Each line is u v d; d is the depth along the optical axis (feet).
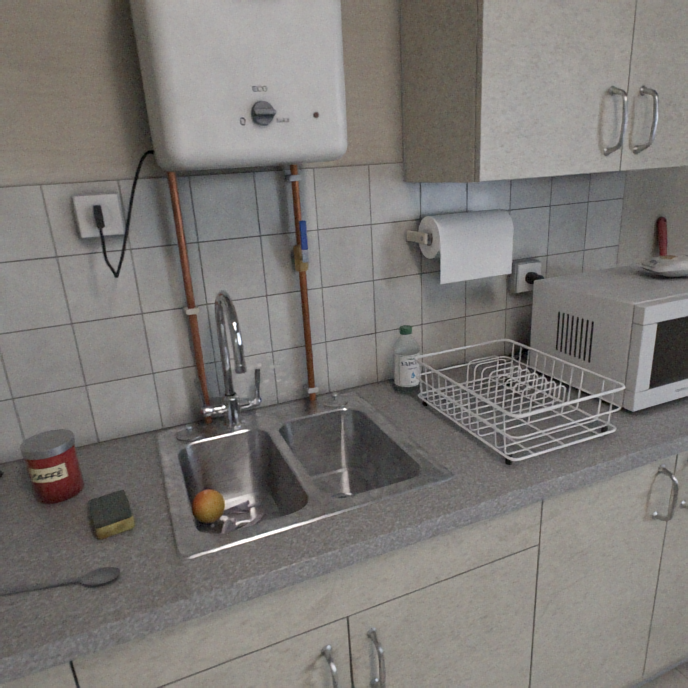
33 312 3.853
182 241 3.987
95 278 3.948
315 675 3.282
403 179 4.671
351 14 4.148
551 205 5.357
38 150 3.614
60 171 3.694
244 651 3.025
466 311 5.310
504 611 3.810
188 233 4.112
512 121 3.700
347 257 4.668
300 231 4.218
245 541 3.026
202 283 4.254
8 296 3.766
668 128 4.257
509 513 3.554
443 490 3.387
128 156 3.828
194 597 2.654
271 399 4.757
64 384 4.064
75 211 3.692
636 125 4.125
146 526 3.214
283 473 3.951
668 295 4.127
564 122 3.866
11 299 3.778
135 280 4.057
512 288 5.365
